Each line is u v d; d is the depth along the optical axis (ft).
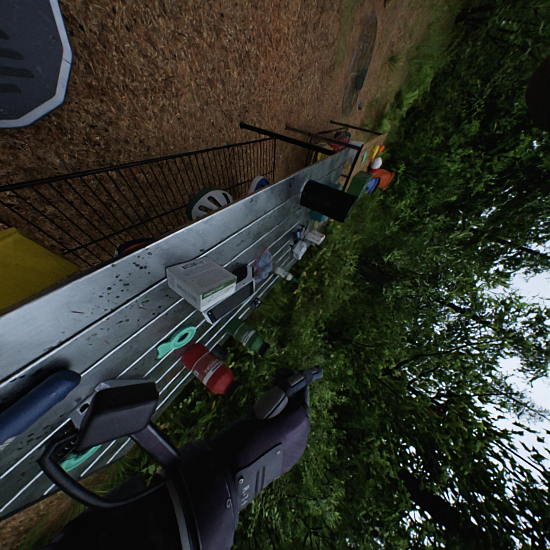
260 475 0.358
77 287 0.614
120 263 0.694
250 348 1.931
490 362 11.243
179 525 0.244
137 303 0.857
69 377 0.693
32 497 0.920
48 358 0.651
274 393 0.477
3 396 0.594
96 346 0.789
